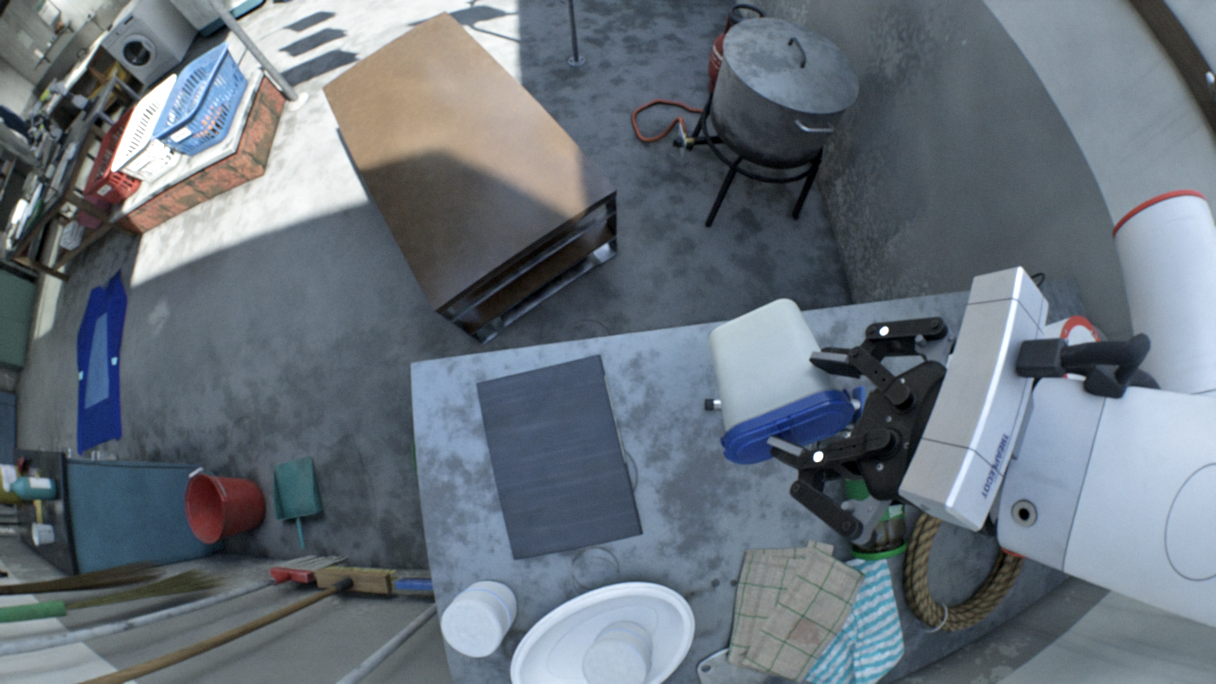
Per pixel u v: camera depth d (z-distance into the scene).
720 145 1.687
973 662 0.353
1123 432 0.073
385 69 1.333
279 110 1.866
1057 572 0.401
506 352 0.520
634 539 0.467
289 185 1.764
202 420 1.526
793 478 0.473
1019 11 0.452
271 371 1.559
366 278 1.624
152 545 0.978
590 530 0.455
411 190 1.197
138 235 1.817
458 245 1.148
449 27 1.366
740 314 1.529
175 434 1.516
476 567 0.466
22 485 0.463
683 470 0.482
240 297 1.646
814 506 0.219
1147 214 0.095
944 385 0.122
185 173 1.512
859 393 0.469
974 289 0.125
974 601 0.397
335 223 1.692
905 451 0.186
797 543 0.456
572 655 0.438
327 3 2.143
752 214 1.612
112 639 0.388
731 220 1.609
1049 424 0.103
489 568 0.465
